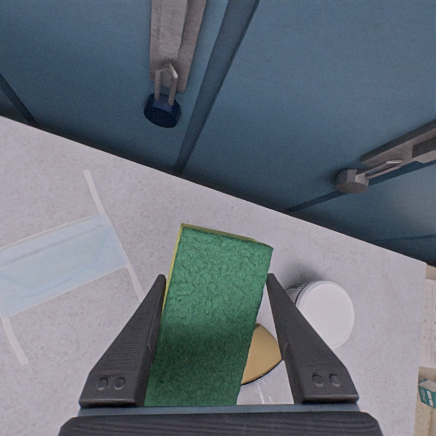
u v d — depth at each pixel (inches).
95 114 18.37
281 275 15.97
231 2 9.71
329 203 24.04
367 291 17.42
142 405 4.82
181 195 15.10
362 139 14.27
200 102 15.69
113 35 11.43
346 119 13.07
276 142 16.48
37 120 21.50
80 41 12.21
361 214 24.81
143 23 10.52
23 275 12.39
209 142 18.43
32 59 14.25
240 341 6.78
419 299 18.45
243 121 15.19
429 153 12.27
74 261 13.04
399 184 17.92
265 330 13.01
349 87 11.18
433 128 11.73
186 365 6.56
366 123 13.02
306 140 15.54
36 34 12.42
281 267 16.05
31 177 13.20
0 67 15.63
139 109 16.49
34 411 11.76
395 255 18.51
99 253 13.44
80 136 22.58
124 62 12.85
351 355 16.37
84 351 12.63
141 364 4.87
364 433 3.90
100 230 13.59
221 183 25.53
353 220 26.91
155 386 6.47
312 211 27.18
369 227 27.84
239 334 6.75
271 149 17.41
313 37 9.45
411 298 18.28
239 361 6.81
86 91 15.95
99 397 4.36
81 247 13.20
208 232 6.67
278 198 25.85
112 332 13.07
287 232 16.54
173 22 8.85
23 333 12.10
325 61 10.26
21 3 10.95
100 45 12.16
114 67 13.35
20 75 15.95
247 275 6.67
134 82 14.11
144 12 10.05
